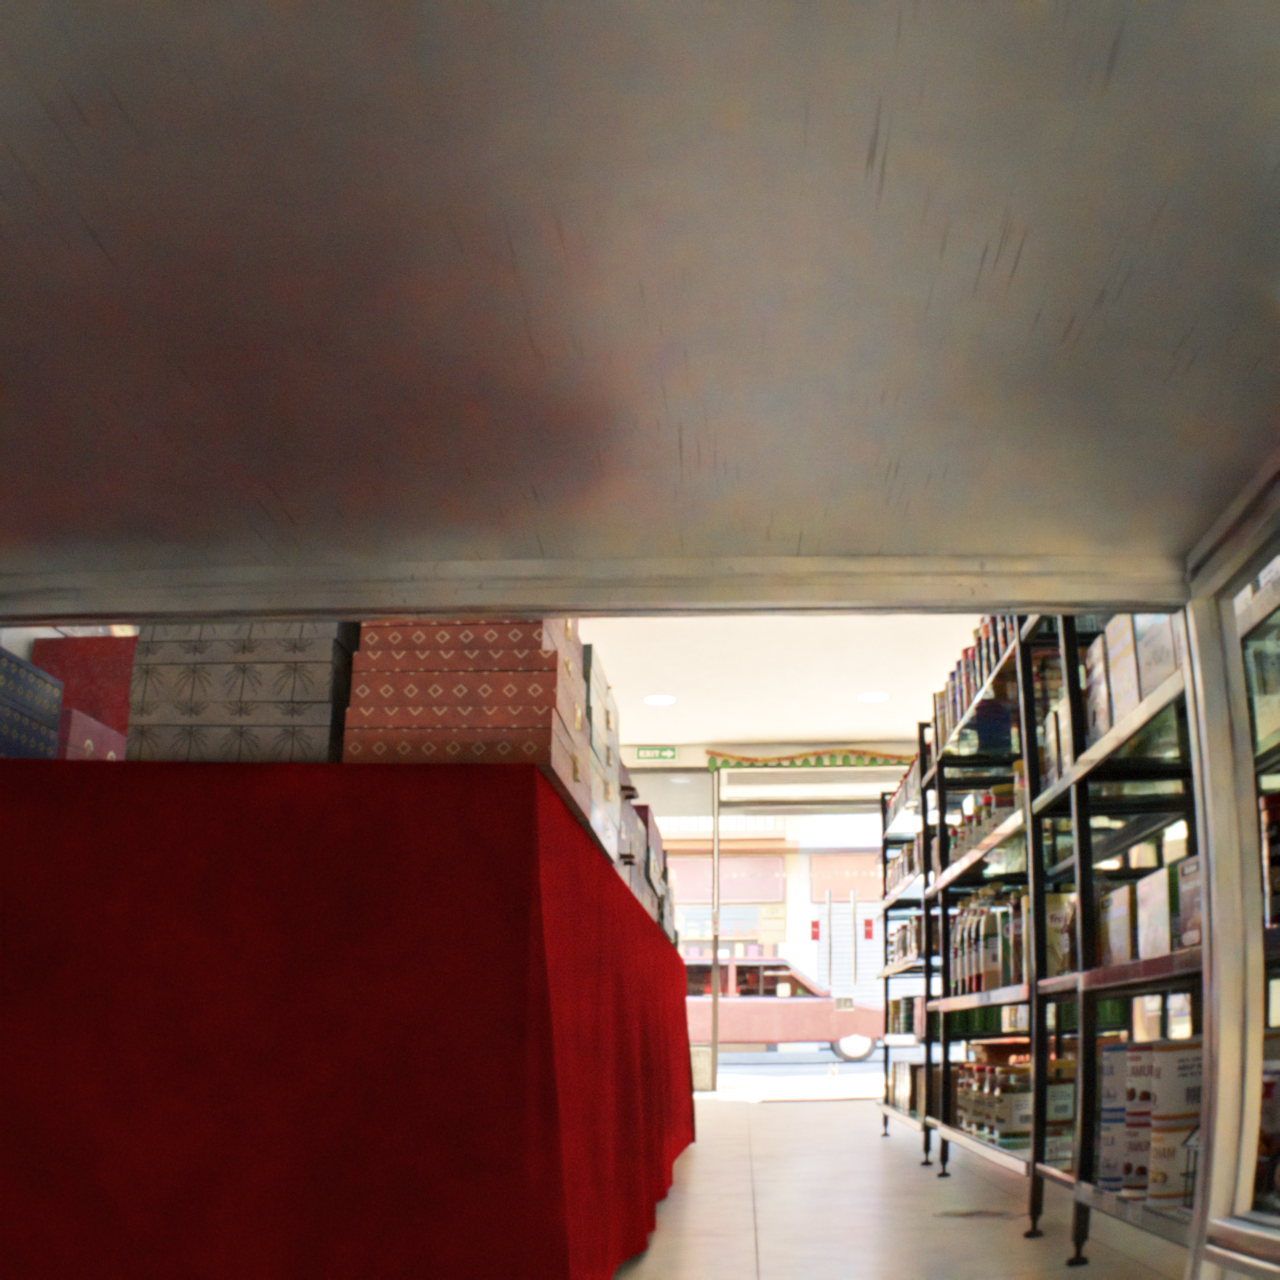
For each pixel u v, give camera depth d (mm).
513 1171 1193
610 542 1196
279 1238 1198
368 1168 1218
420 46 564
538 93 602
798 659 7518
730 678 7923
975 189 667
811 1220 2590
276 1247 1195
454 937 1294
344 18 540
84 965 1316
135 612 1256
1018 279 753
